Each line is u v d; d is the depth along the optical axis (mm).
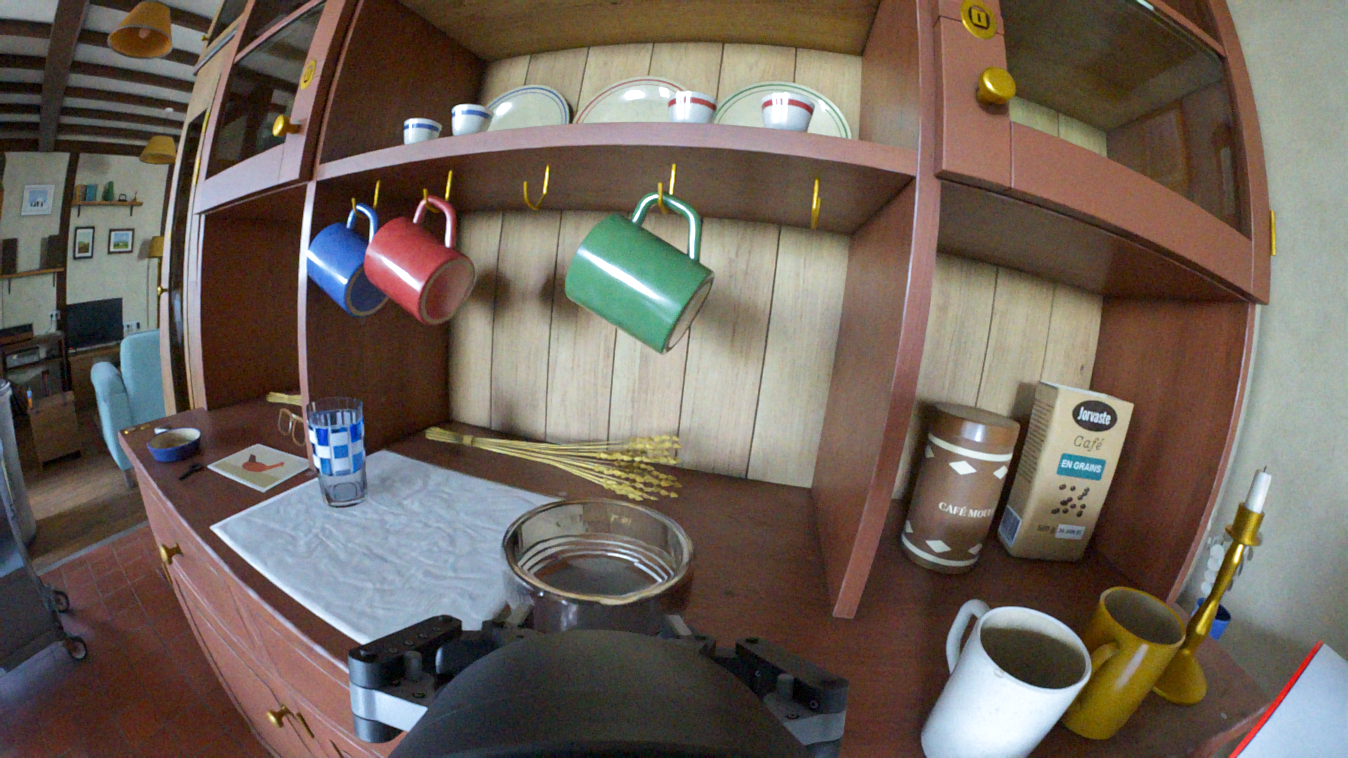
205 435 420
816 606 360
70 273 1143
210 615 327
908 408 305
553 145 315
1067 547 413
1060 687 169
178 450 327
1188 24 153
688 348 623
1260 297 191
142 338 1119
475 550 374
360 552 321
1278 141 258
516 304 656
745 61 534
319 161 360
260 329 612
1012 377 547
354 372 490
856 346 450
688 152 313
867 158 279
